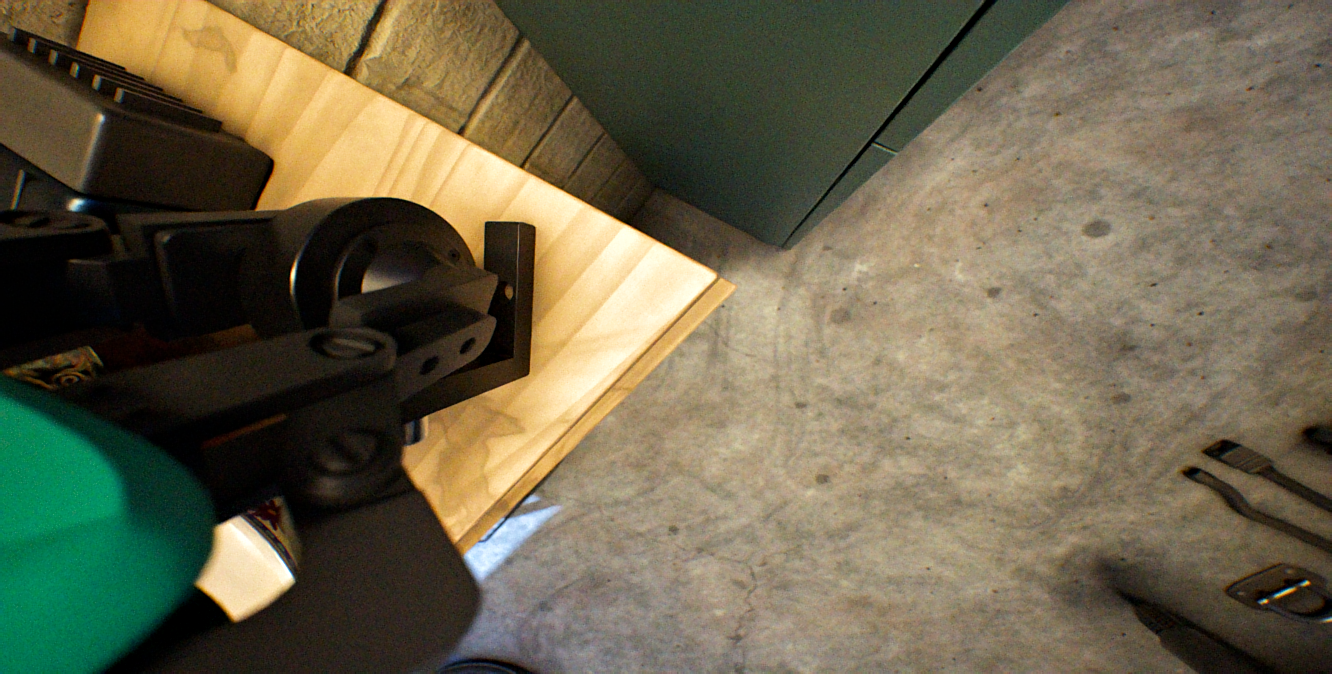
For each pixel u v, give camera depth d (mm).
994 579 955
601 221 154
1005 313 858
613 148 692
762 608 1118
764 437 1034
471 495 192
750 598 1122
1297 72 693
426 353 77
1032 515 912
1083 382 845
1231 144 729
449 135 163
